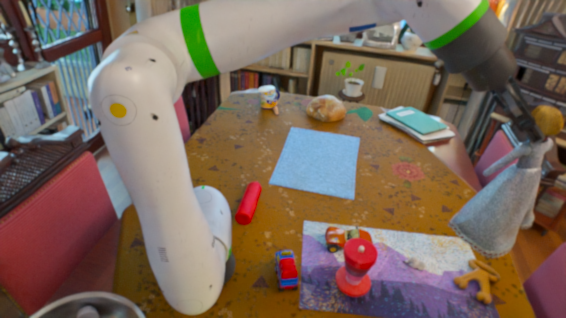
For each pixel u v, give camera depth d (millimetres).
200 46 558
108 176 2490
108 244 994
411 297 917
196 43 556
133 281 896
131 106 426
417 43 2613
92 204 1134
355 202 1233
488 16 446
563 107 1966
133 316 775
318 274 957
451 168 1474
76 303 763
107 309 797
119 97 415
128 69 416
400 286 944
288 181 1300
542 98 2030
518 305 909
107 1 2485
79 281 880
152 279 907
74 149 1093
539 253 2150
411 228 1144
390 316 865
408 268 999
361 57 2780
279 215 1146
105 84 407
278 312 856
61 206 1005
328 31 588
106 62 425
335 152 1502
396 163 1472
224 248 753
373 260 829
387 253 1041
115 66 412
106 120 435
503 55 470
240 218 1081
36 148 938
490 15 448
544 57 1952
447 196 1304
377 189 1308
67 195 1029
